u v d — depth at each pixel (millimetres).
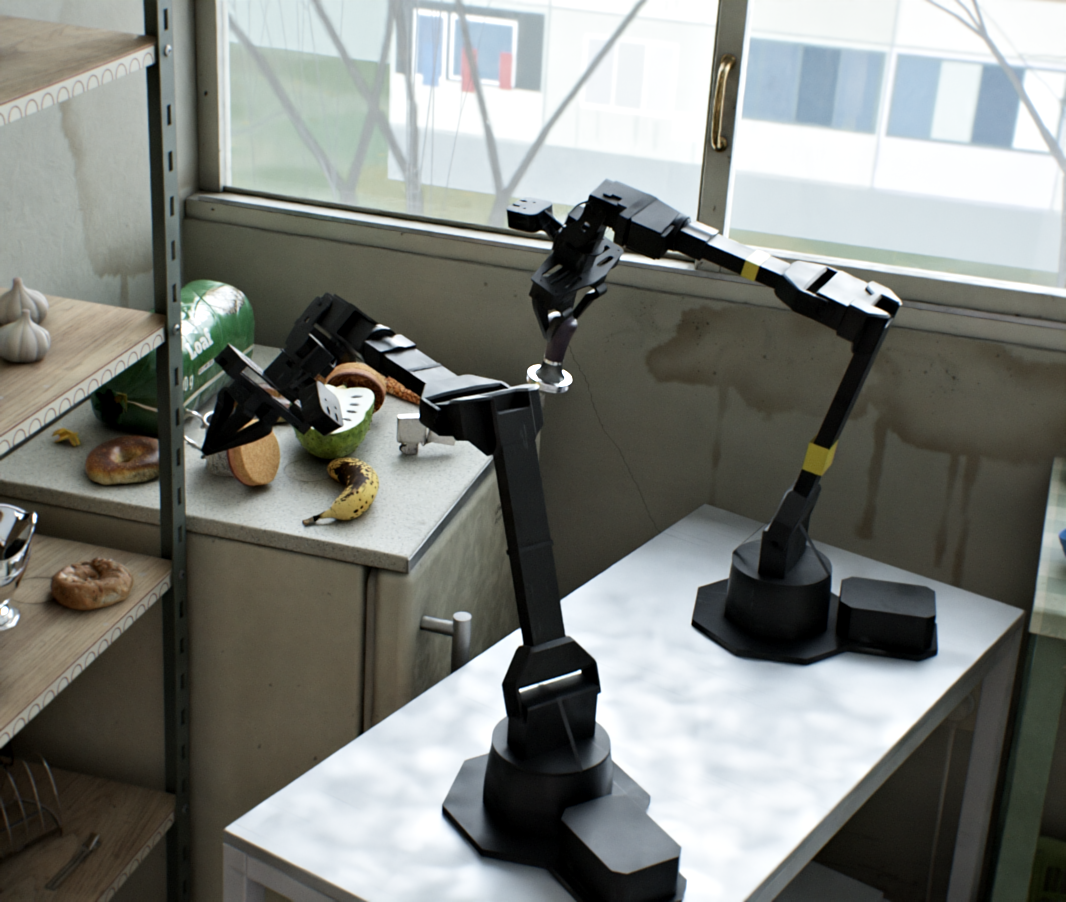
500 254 2675
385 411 2565
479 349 2733
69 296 2516
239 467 2284
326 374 2153
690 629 2335
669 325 2631
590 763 1908
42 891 2203
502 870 1876
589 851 1828
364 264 2735
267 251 2774
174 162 2046
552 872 1871
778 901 2499
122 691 2382
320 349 2128
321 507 2287
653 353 2655
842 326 2140
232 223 2783
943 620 2395
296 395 2136
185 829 2394
